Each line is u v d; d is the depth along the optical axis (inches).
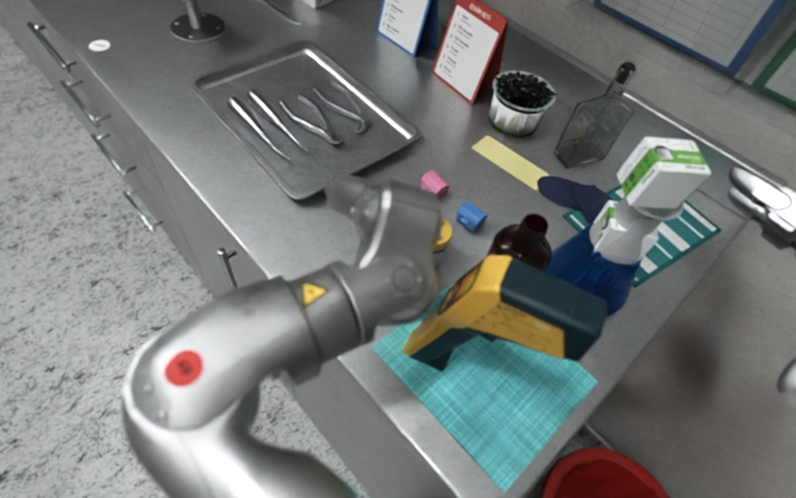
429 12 32.29
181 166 25.12
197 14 31.62
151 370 9.64
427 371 19.68
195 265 52.78
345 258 22.67
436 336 17.52
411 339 19.52
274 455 9.26
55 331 55.60
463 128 29.14
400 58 32.95
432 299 12.33
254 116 27.86
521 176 27.08
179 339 10.06
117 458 48.44
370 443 30.97
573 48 30.08
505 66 33.64
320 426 44.47
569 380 20.04
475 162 27.45
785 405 32.05
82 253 62.08
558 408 19.28
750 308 30.27
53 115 76.55
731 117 25.43
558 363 20.45
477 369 19.94
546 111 31.00
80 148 72.90
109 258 62.03
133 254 62.73
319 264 22.33
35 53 64.57
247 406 10.31
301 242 22.97
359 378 19.30
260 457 9.14
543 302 13.46
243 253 22.88
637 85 28.28
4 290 58.02
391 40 33.99
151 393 9.42
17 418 49.77
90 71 29.19
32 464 47.44
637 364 40.60
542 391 19.64
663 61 26.50
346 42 33.49
